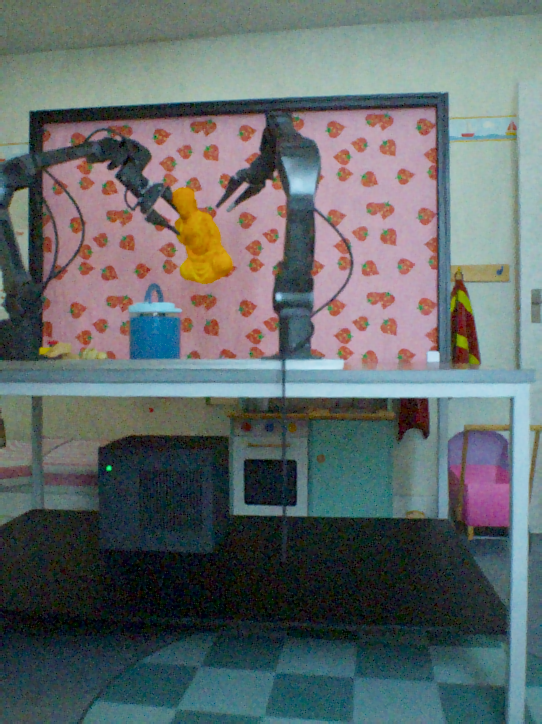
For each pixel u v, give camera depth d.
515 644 1.260
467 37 2.937
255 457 2.711
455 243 2.957
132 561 1.737
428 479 2.987
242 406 2.941
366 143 2.241
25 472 2.455
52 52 3.245
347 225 2.242
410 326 2.231
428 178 2.217
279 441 2.695
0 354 1.317
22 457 2.611
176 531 1.822
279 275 1.313
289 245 1.286
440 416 2.173
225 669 1.572
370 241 2.240
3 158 3.290
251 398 2.821
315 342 2.270
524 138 2.716
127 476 1.834
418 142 2.219
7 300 1.407
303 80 3.054
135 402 3.196
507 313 2.926
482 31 2.927
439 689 1.466
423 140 2.218
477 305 2.946
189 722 1.339
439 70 2.958
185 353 2.322
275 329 2.281
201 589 1.532
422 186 2.218
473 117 2.938
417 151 2.219
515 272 2.919
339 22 2.990
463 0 2.783
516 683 1.260
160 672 1.555
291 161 1.250
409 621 1.340
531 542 2.622
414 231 2.223
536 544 2.593
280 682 1.508
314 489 2.675
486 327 2.941
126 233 2.342
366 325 2.240
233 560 1.748
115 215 2.343
